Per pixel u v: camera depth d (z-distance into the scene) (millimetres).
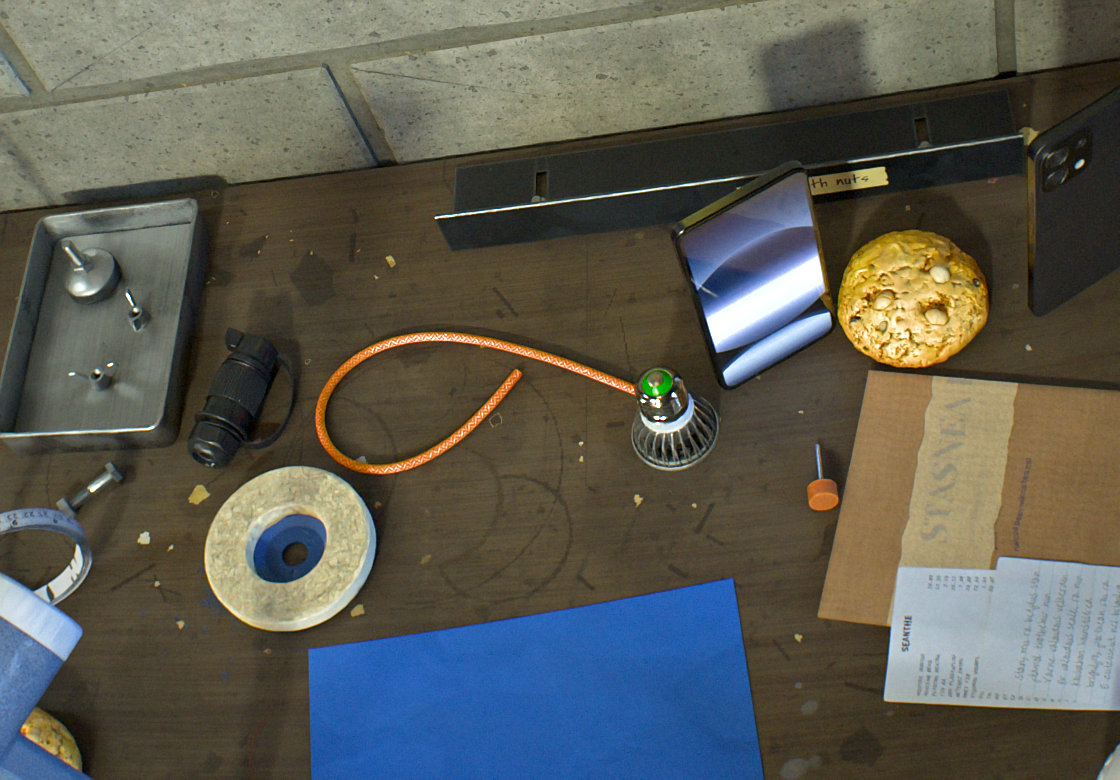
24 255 1122
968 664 768
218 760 835
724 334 875
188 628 896
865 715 767
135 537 947
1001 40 998
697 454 888
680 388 866
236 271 1066
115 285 1075
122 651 895
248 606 878
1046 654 757
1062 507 808
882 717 764
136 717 864
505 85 1036
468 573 880
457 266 1024
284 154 1096
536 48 1009
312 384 992
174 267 1077
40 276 1090
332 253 1056
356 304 1024
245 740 840
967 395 868
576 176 1043
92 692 881
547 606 855
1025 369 873
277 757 829
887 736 756
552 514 892
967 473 837
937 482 839
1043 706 742
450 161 1082
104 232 1112
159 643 894
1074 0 962
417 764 808
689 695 799
